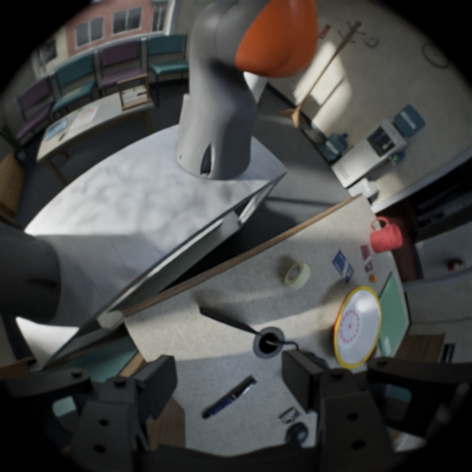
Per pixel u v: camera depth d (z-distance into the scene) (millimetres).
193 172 414
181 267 833
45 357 151
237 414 215
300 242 365
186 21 619
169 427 118
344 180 1648
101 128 709
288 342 283
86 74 586
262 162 507
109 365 223
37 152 743
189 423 184
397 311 413
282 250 346
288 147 1608
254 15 70
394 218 2043
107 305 294
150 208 365
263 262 326
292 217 1316
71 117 584
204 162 398
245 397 233
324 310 334
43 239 245
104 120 656
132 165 381
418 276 1967
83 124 600
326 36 758
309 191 1476
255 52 136
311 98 1655
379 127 983
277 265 333
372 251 447
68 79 462
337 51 744
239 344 267
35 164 723
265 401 238
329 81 1273
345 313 341
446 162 598
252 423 211
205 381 228
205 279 287
